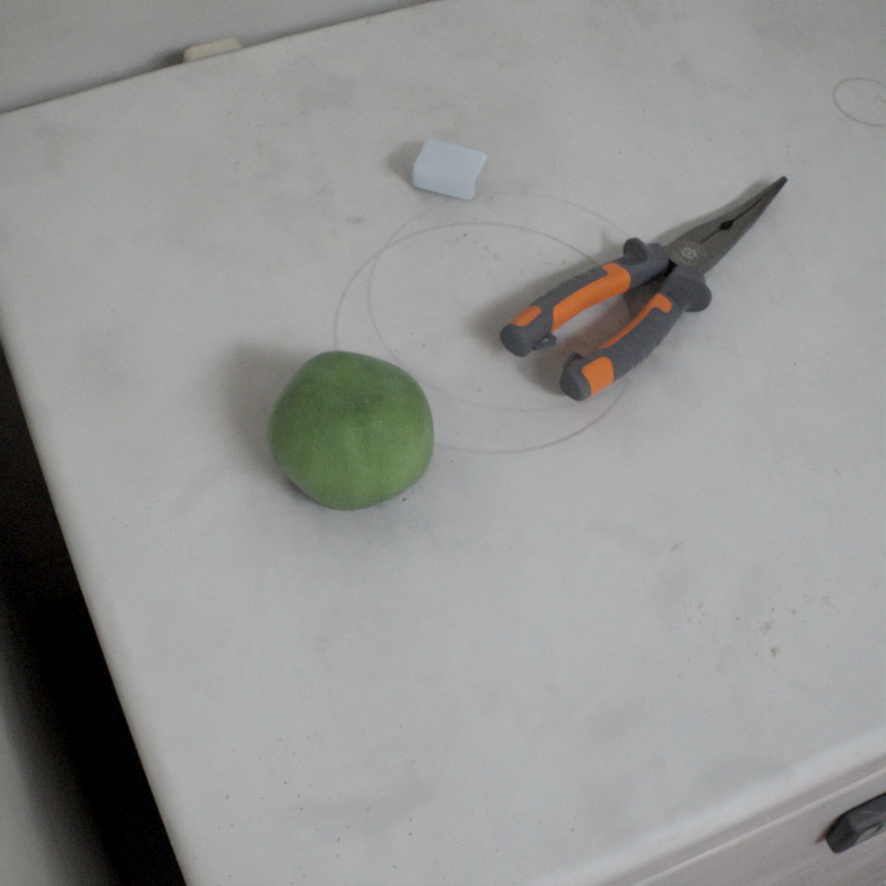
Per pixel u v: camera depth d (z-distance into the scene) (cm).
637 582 70.0
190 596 68.9
